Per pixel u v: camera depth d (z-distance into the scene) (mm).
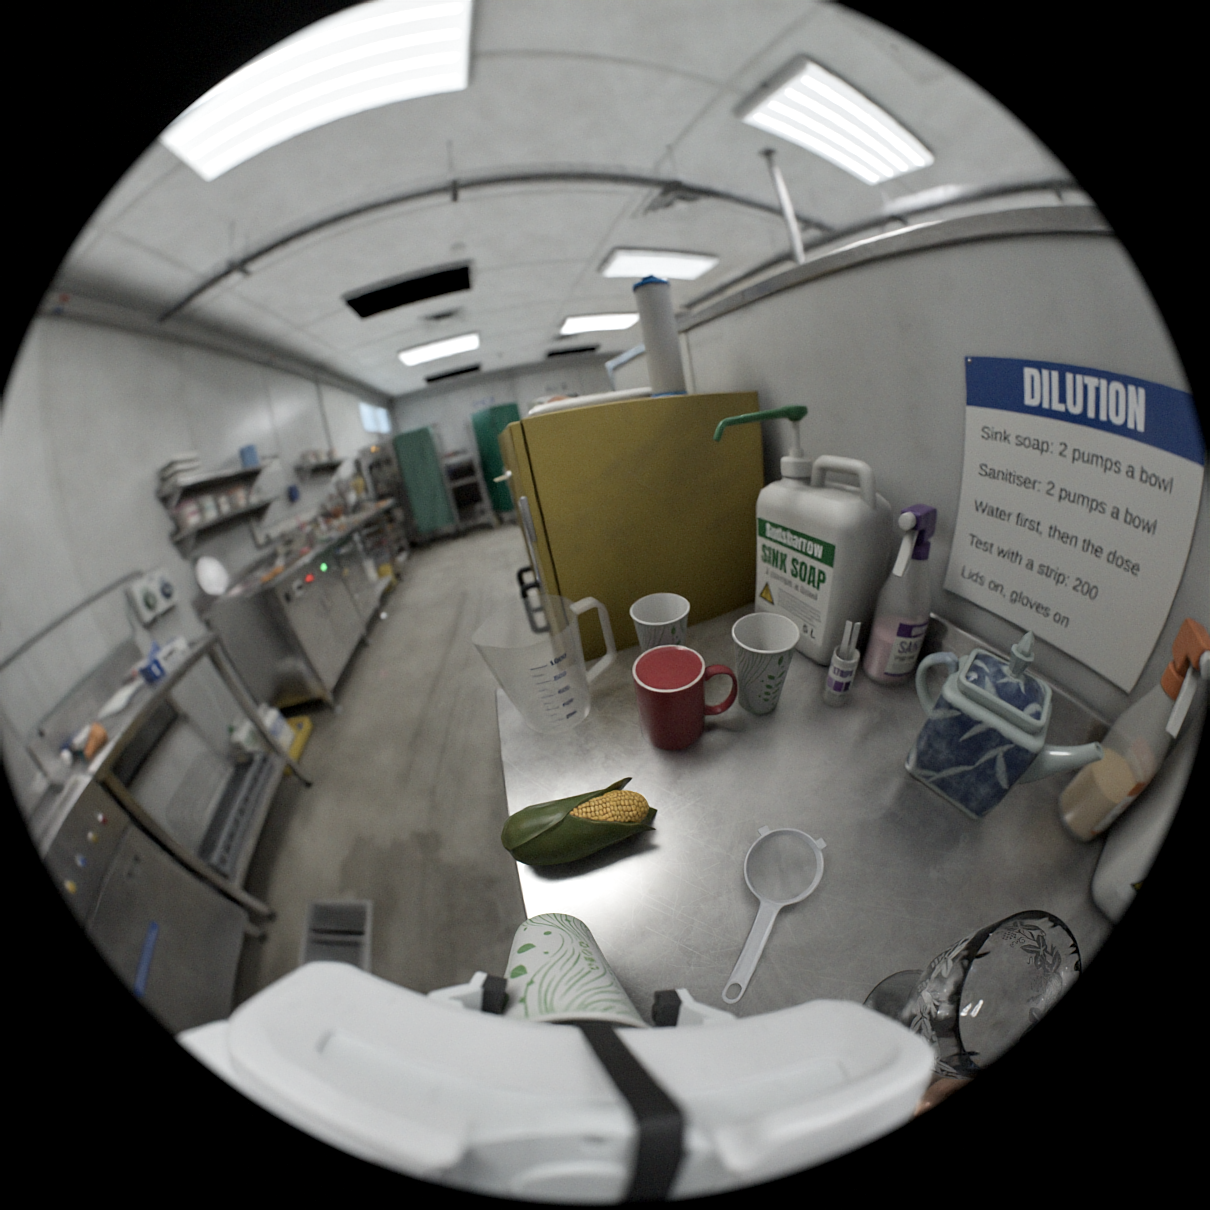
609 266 2728
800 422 517
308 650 1638
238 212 529
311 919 646
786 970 139
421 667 2137
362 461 4329
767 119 663
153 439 908
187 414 1184
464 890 850
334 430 3714
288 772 1281
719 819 286
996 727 159
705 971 158
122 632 676
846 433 434
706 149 1053
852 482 455
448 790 1253
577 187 1453
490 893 843
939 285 194
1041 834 106
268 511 2198
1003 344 159
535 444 488
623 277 3208
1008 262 100
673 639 446
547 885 250
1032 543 198
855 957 125
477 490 5017
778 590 493
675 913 210
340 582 2254
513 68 411
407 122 566
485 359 5906
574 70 467
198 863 427
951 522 307
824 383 436
